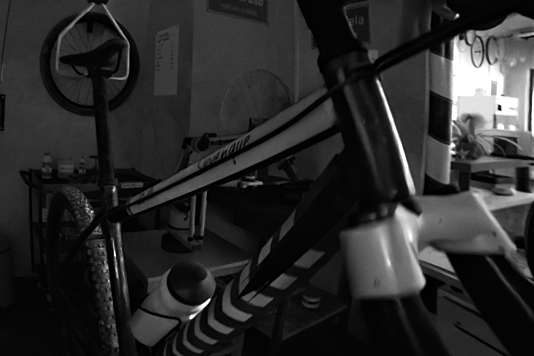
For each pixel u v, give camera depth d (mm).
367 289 151
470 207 206
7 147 2159
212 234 1680
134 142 2545
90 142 2404
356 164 227
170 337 485
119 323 615
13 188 2174
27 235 2209
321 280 1811
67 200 933
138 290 2135
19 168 2193
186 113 2059
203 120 2064
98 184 715
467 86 5793
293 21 2181
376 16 1615
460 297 937
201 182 413
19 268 2176
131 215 596
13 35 2164
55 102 2296
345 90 240
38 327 1710
